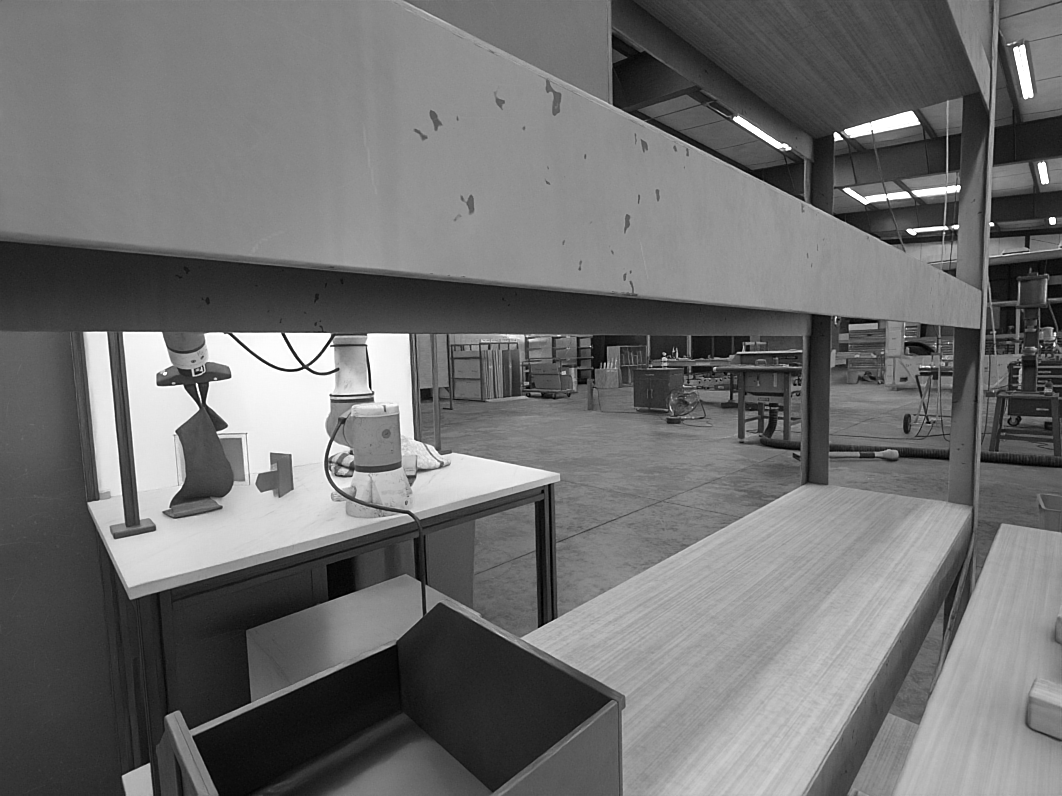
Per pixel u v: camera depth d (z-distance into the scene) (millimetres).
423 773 309
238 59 84
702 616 488
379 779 305
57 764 1171
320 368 1501
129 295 260
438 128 110
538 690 259
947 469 4725
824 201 907
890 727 861
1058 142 10581
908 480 4387
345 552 918
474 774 306
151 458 1233
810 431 951
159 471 1245
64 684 1174
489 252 121
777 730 341
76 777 1195
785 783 299
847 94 748
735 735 337
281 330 310
